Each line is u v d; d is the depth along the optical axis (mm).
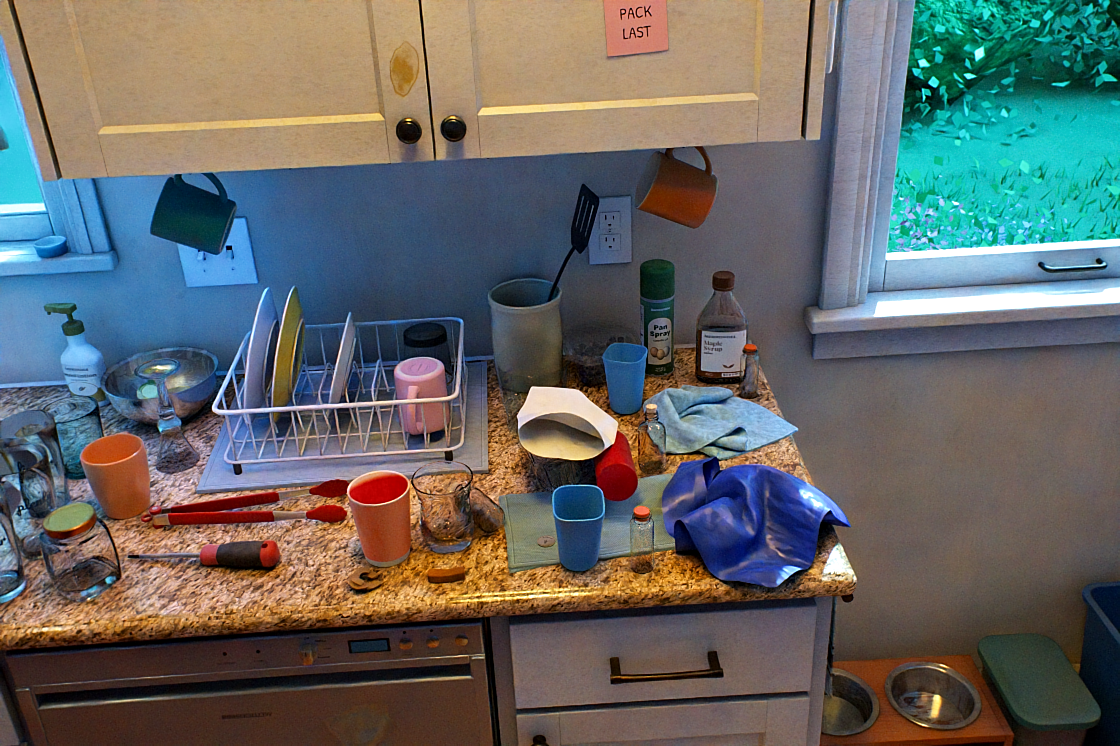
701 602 1367
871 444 2039
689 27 1359
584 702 1460
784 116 1410
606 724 1480
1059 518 2137
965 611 2238
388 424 1720
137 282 1826
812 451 2041
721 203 1804
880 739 2041
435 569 1387
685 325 1907
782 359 1947
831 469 2062
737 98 1399
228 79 1365
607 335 1909
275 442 1591
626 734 1490
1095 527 2151
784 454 1607
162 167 1407
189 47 1346
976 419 2023
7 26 1320
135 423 1772
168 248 1800
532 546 1435
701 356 1783
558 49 1365
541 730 1480
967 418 2021
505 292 1813
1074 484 2101
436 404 1637
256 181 1753
